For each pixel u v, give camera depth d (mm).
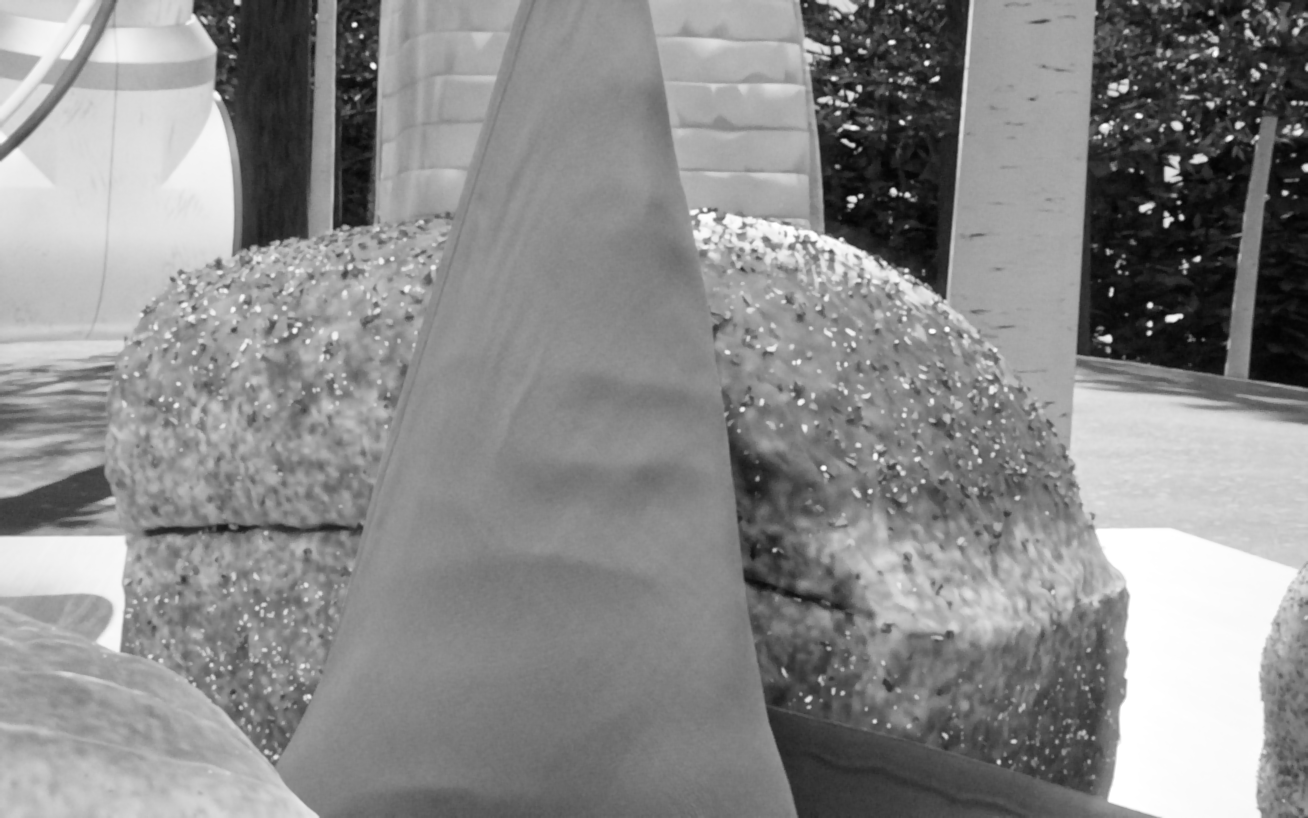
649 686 392
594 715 396
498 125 467
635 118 434
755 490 449
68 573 1027
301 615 513
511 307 440
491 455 431
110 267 1063
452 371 457
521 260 442
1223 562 1092
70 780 294
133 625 538
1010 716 457
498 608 416
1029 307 4401
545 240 437
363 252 518
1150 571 1060
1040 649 464
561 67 450
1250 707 737
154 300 543
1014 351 4405
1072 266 4449
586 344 420
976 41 4437
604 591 402
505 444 428
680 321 419
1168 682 780
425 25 720
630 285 420
